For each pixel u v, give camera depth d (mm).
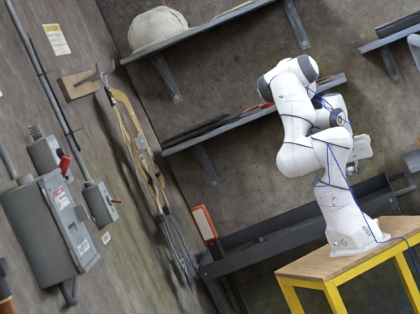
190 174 4529
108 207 3122
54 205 2445
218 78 4458
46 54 3369
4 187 2524
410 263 4514
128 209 3571
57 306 2543
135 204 3693
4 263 2091
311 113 3455
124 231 3408
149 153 3817
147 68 4474
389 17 4367
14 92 2895
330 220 3433
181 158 4521
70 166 3121
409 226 3412
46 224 2453
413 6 4353
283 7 4393
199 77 4463
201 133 4206
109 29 4464
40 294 2467
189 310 3826
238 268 3988
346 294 4556
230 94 4464
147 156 4199
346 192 3425
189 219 4494
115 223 3343
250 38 4423
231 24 4420
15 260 2403
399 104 4417
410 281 3731
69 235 2459
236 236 4438
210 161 4514
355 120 4441
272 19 4404
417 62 3174
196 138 4191
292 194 4508
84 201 3114
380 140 4446
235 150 4498
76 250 2464
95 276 2924
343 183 3423
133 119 3794
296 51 4416
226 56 4442
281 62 3713
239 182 4518
